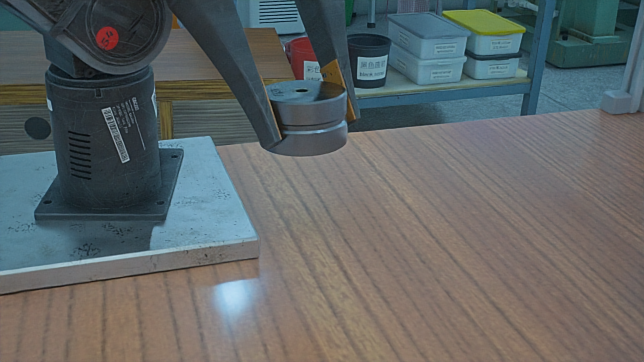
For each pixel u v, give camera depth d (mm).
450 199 508
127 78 417
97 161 428
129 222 439
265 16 3782
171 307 388
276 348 360
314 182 527
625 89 671
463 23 2571
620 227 477
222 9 371
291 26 3849
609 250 450
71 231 428
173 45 1887
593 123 645
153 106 443
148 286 405
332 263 430
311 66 2360
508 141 604
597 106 2994
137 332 369
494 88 2551
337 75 408
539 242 457
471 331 375
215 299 396
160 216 439
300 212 486
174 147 541
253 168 546
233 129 1707
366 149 583
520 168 556
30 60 1745
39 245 413
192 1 365
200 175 499
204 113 1679
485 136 612
